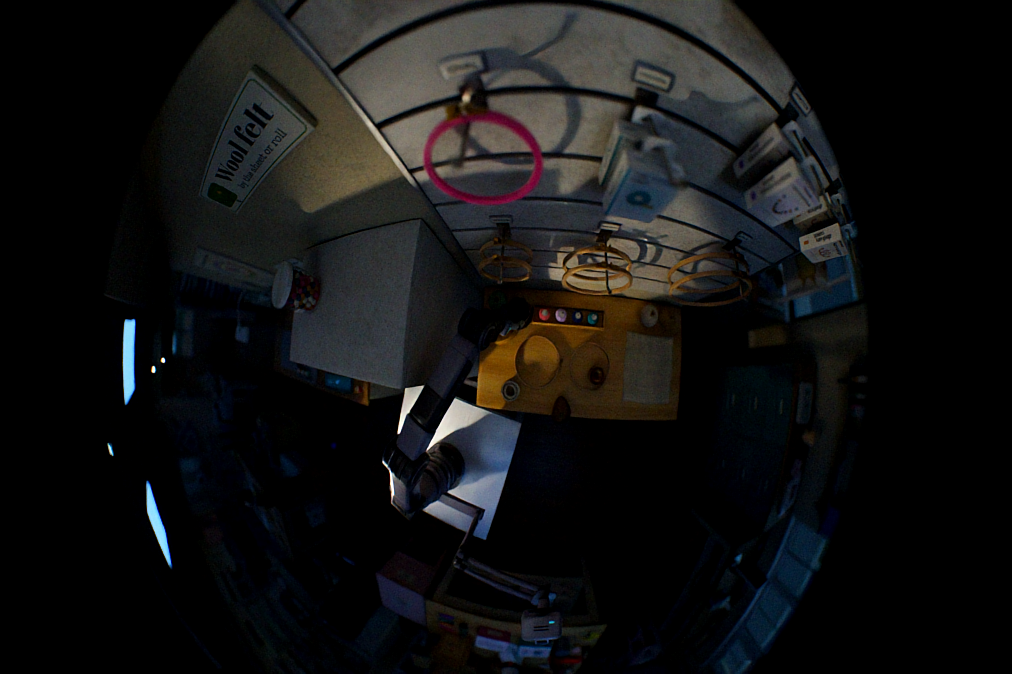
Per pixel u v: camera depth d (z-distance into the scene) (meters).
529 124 0.209
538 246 0.528
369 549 1.819
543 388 0.861
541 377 0.866
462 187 0.347
